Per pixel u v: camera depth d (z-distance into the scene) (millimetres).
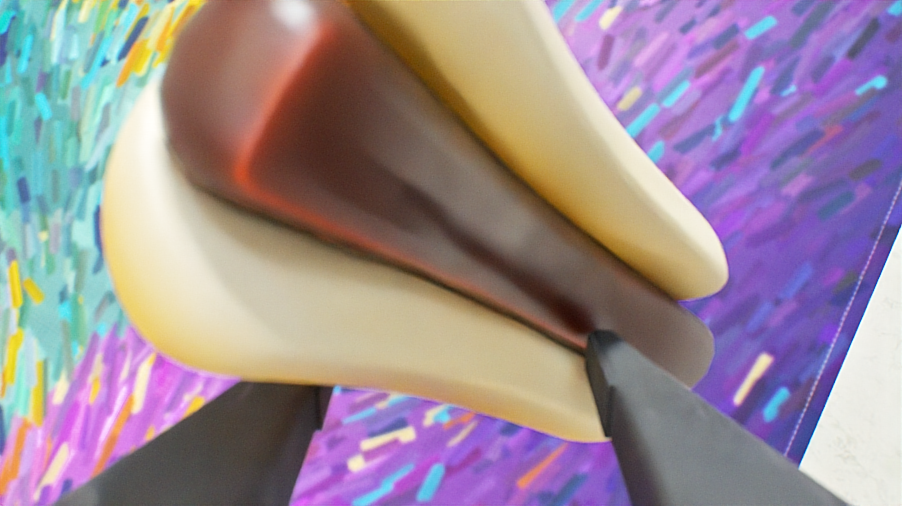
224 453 90
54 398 345
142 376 342
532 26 72
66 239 367
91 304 356
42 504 332
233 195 58
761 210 328
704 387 311
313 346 69
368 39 59
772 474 87
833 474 296
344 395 329
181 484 84
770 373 309
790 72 345
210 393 336
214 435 94
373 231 74
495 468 312
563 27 365
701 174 336
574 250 117
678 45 355
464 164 81
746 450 92
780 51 348
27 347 353
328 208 65
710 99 346
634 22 361
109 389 343
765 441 302
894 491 292
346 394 329
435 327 98
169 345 65
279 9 54
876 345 308
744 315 317
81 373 346
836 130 334
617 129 111
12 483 336
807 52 346
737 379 310
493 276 102
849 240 320
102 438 337
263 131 54
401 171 69
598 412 118
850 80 340
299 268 71
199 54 54
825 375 306
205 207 63
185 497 82
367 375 85
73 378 346
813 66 344
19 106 392
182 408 336
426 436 319
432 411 322
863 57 342
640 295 137
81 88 390
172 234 59
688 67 351
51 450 338
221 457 89
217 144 54
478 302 113
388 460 318
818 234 322
